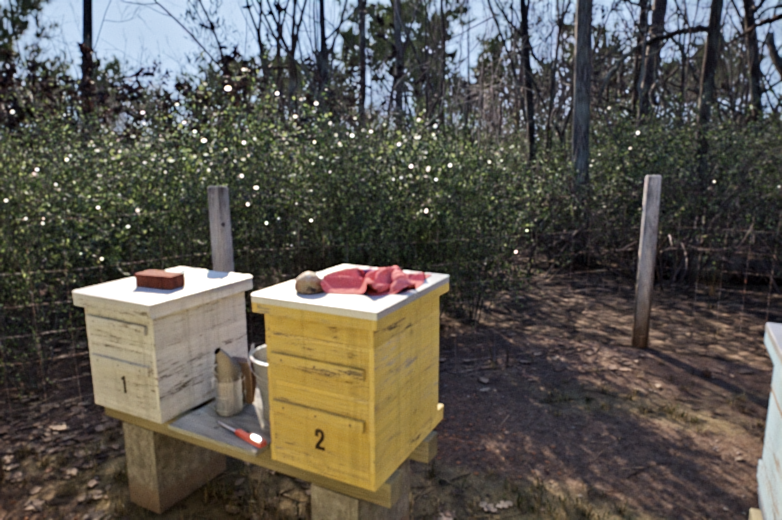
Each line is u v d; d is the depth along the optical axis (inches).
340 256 200.08
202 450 100.52
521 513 92.79
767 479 60.64
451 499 96.79
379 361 65.62
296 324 69.11
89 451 113.79
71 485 101.93
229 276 99.22
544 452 111.90
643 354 166.66
